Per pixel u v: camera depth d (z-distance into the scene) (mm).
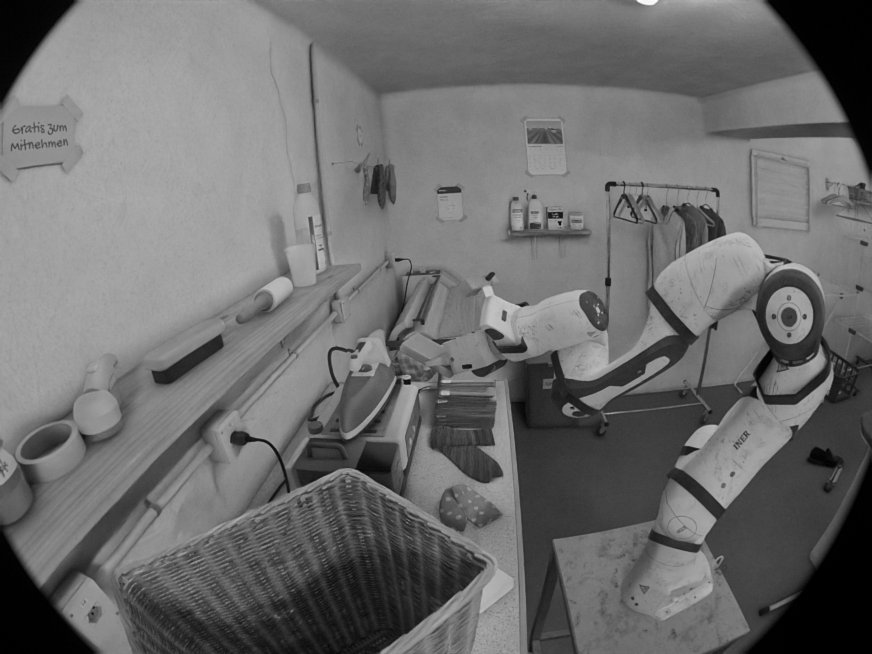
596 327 608
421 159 2471
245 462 893
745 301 449
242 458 884
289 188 1203
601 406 634
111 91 464
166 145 633
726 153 2142
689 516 450
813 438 1748
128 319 565
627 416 2540
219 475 780
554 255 2563
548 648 1108
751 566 1141
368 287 2079
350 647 506
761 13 654
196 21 635
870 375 2091
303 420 1250
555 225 2401
